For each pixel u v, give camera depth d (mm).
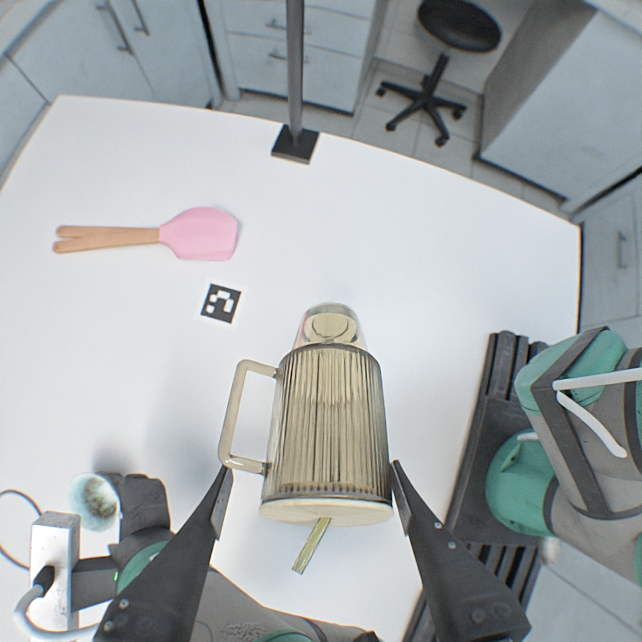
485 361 400
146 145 430
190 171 425
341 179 437
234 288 399
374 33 1059
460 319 412
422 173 450
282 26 895
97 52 601
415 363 397
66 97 442
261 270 405
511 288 426
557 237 450
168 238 377
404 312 408
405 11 1182
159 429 361
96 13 538
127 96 777
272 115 1365
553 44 768
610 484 160
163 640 63
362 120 1392
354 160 445
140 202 412
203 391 373
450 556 92
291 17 235
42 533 133
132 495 202
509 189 1385
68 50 523
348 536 352
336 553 347
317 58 1038
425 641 293
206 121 444
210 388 375
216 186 423
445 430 384
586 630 628
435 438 382
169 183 420
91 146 425
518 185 1395
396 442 378
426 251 426
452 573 85
